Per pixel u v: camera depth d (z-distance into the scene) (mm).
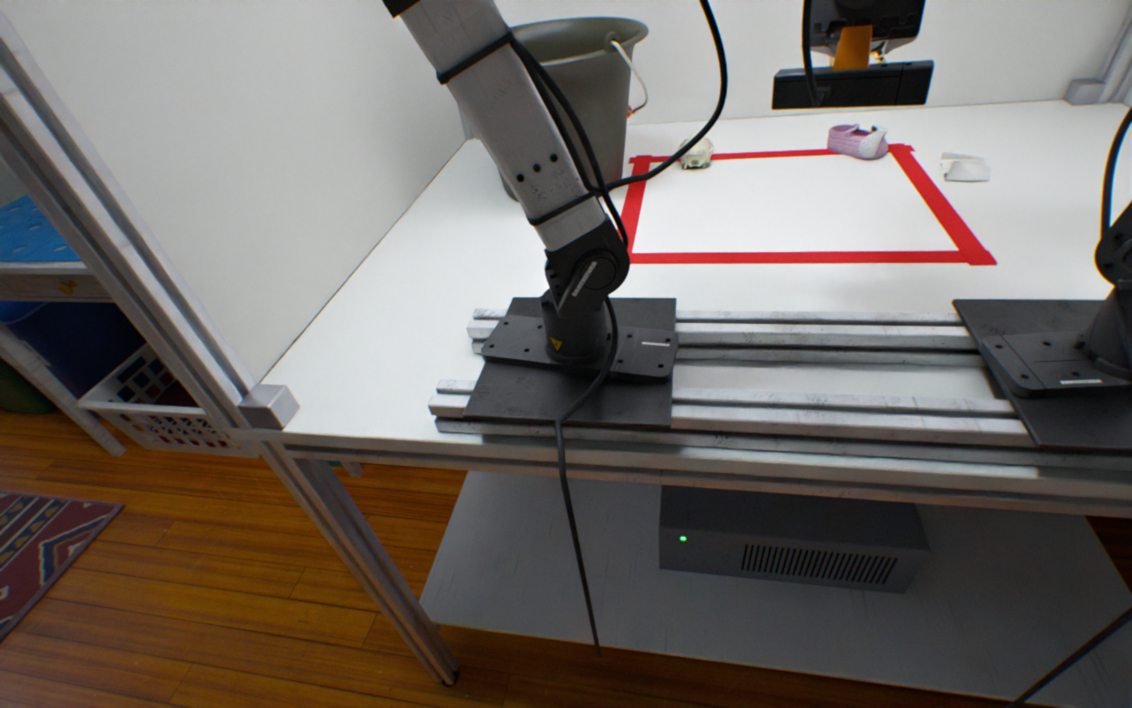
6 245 1294
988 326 527
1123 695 829
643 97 1168
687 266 751
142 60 511
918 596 971
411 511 1512
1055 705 834
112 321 1913
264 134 660
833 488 518
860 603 973
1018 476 454
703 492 1007
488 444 548
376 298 780
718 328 580
